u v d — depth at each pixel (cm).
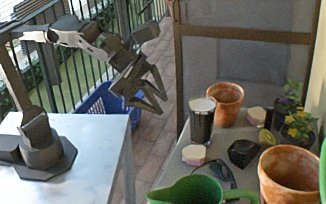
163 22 404.8
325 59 84.3
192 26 133.7
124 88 58.9
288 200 55.0
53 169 97.7
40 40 75.7
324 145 47.9
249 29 117.8
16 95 96.3
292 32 106.4
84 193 87.2
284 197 54.6
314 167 58.4
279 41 111.1
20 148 100.9
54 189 91.2
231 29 122.9
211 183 58.8
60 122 120.4
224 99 96.7
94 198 84.6
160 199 60.8
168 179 81.4
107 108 260.5
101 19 2125.0
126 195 128.1
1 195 93.3
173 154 89.2
